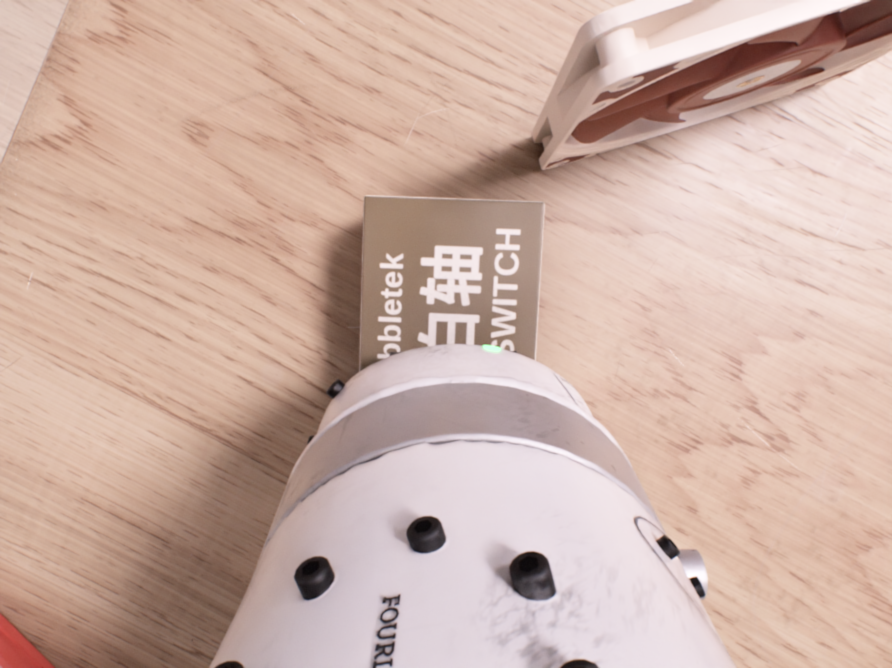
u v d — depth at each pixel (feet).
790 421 0.876
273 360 0.894
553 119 0.659
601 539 0.264
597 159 0.845
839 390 0.868
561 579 0.232
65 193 0.879
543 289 0.868
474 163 0.852
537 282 0.711
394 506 0.279
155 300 0.891
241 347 0.894
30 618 0.954
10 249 0.891
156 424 0.912
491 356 0.528
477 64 0.838
